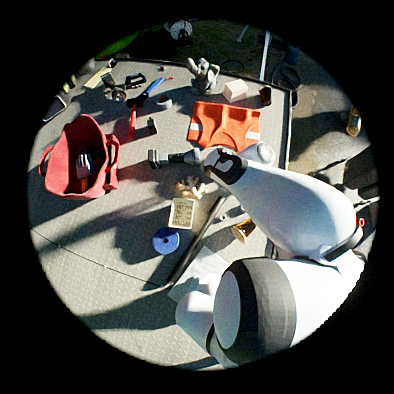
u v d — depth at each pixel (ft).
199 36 9.015
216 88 3.369
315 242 0.466
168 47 5.984
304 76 8.279
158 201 2.623
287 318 0.305
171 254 2.404
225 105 3.054
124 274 2.291
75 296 2.138
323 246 0.455
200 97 3.273
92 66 3.417
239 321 0.338
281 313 0.312
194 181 2.649
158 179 2.729
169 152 2.880
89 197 2.226
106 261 2.329
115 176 2.570
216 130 2.977
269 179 0.739
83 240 2.396
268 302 0.329
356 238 0.438
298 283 0.372
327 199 0.467
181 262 2.263
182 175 2.765
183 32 5.305
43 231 2.387
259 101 3.312
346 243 0.435
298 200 0.520
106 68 3.486
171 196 2.654
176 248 2.431
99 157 2.648
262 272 0.396
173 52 7.762
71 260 2.295
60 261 2.275
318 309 0.320
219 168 1.155
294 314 0.309
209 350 0.808
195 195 2.590
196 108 3.096
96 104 3.167
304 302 0.333
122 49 5.200
